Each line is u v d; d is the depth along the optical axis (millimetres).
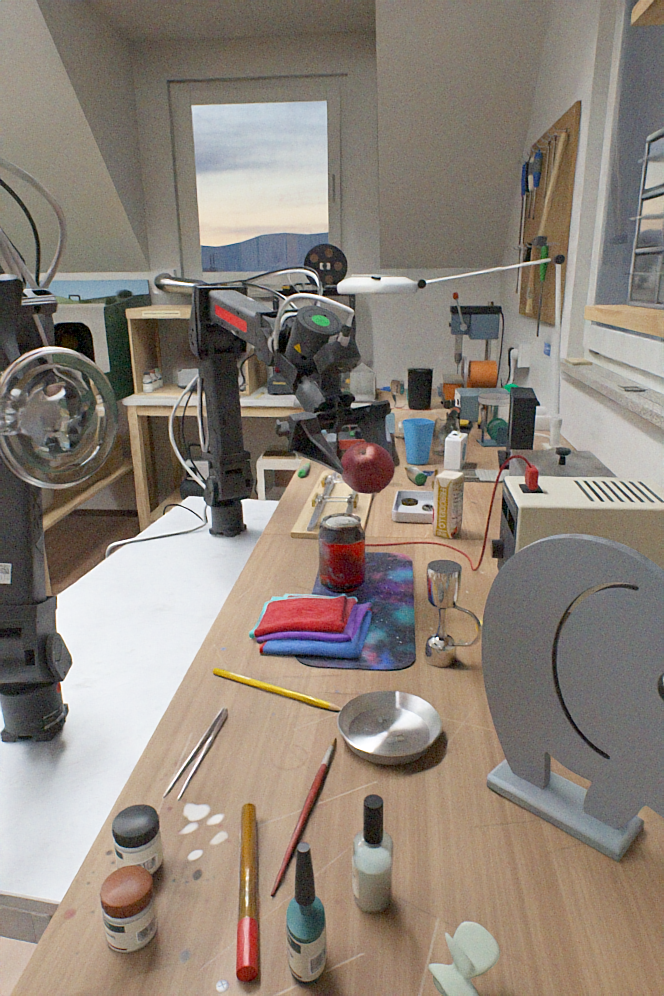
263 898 480
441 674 747
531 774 567
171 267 3229
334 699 705
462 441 1516
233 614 885
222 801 569
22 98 2503
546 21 2164
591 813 534
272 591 948
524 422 1483
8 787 653
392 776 595
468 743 636
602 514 822
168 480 3567
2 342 406
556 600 512
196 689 724
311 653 777
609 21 1596
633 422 1303
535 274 2221
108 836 534
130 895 436
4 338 409
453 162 2630
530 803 552
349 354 838
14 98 2505
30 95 2491
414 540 1126
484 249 3001
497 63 2289
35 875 556
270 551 1087
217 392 1188
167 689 806
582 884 488
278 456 3004
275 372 3055
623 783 507
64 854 576
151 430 3420
